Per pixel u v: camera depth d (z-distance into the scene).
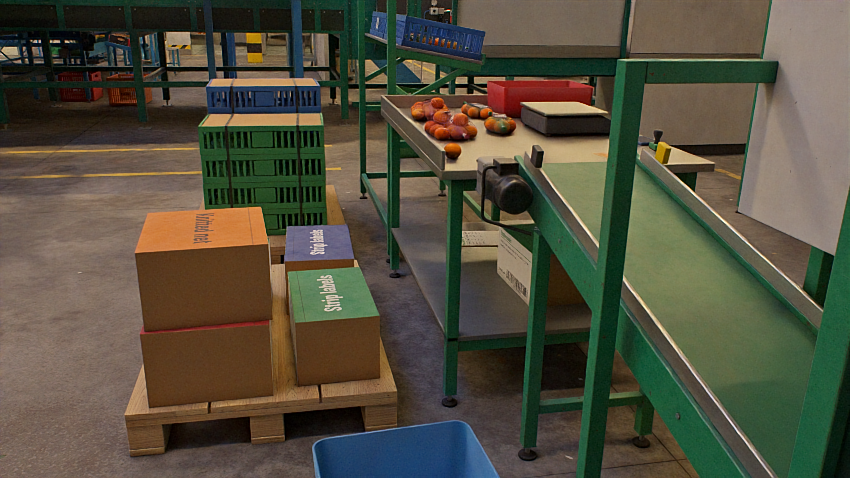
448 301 2.281
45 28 6.853
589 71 6.103
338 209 4.132
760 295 1.559
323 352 2.215
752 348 1.394
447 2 7.518
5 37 8.668
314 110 3.935
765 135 1.346
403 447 1.428
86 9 6.874
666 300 1.520
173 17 7.049
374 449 1.411
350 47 7.467
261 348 2.120
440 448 1.452
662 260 1.663
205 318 2.074
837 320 0.657
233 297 2.076
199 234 2.122
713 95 6.384
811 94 1.225
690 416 1.232
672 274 1.612
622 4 5.956
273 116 3.756
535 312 1.977
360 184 4.882
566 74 6.071
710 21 6.156
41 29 6.849
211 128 3.437
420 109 2.962
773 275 1.563
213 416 2.124
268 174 3.553
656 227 1.801
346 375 2.259
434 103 2.950
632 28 6.040
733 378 1.313
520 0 5.778
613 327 1.411
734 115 6.489
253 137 3.483
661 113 6.339
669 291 1.551
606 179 1.341
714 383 1.298
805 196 1.251
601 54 6.056
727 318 1.477
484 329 2.384
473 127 2.589
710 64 1.274
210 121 3.569
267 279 2.087
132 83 7.162
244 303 2.091
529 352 2.023
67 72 9.381
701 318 1.471
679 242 1.741
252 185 3.557
